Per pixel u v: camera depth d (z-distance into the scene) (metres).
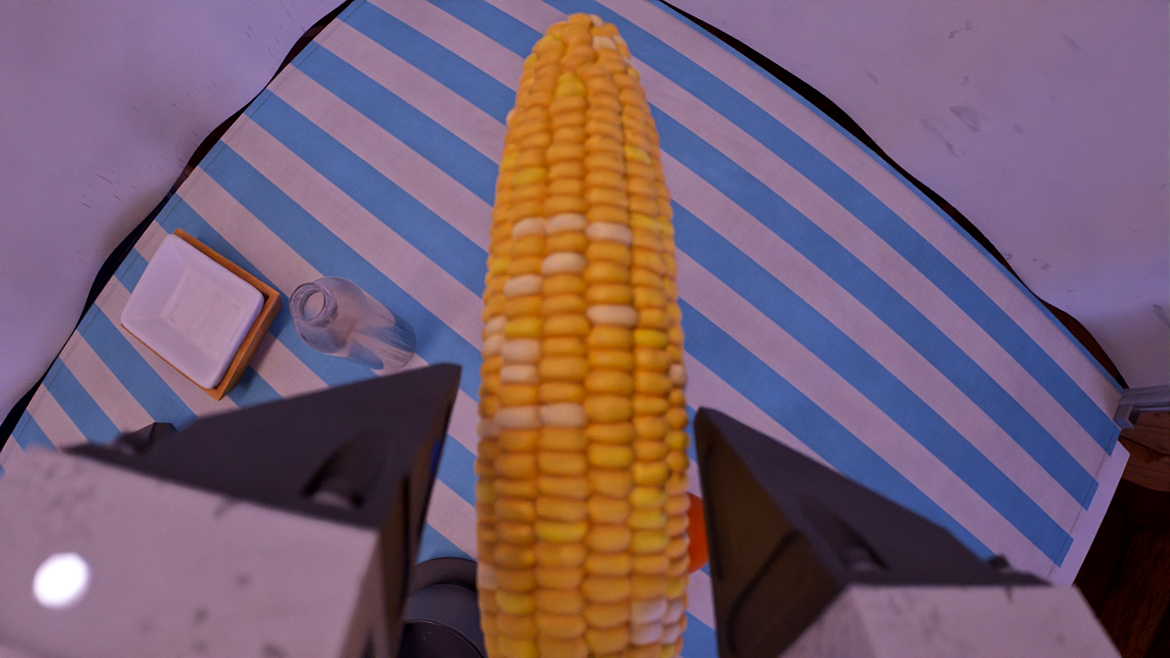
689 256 0.448
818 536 0.070
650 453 0.103
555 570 0.096
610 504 0.099
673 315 0.116
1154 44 0.225
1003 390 0.441
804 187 0.461
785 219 0.456
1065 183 0.352
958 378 0.441
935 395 0.438
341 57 0.466
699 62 0.476
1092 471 0.433
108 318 0.423
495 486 0.107
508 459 0.103
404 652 0.347
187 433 0.061
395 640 0.072
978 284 0.455
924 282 0.453
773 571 0.075
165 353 0.372
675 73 0.473
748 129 0.468
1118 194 0.319
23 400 0.661
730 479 0.096
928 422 0.435
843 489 0.087
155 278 0.388
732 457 0.097
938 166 0.436
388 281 0.437
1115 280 0.371
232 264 0.398
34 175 0.314
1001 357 0.446
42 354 0.399
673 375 0.112
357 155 0.452
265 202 0.443
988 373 0.443
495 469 0.105
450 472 0.417
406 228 0.443
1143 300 0.372
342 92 0.461
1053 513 0.426
